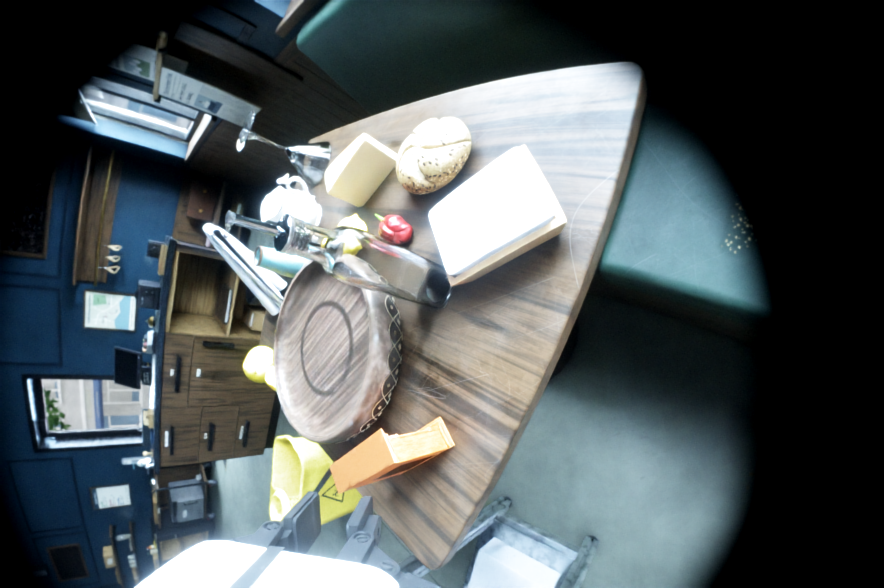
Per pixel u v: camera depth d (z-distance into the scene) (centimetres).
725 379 55.8
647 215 38.7
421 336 37.7
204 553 11.1
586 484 80.8
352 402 40.2
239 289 224.3
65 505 312.9
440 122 30.2
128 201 252.7
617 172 21.1
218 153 193.3
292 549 15.5
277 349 55.2
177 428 184.9
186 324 183.1
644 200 38.8
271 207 56.5
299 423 48.7
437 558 34.3
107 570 383.1
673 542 61.1
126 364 178.2
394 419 40.8
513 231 26.5
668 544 62.0
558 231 23.9
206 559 10.7
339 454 50.3
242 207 303.4
